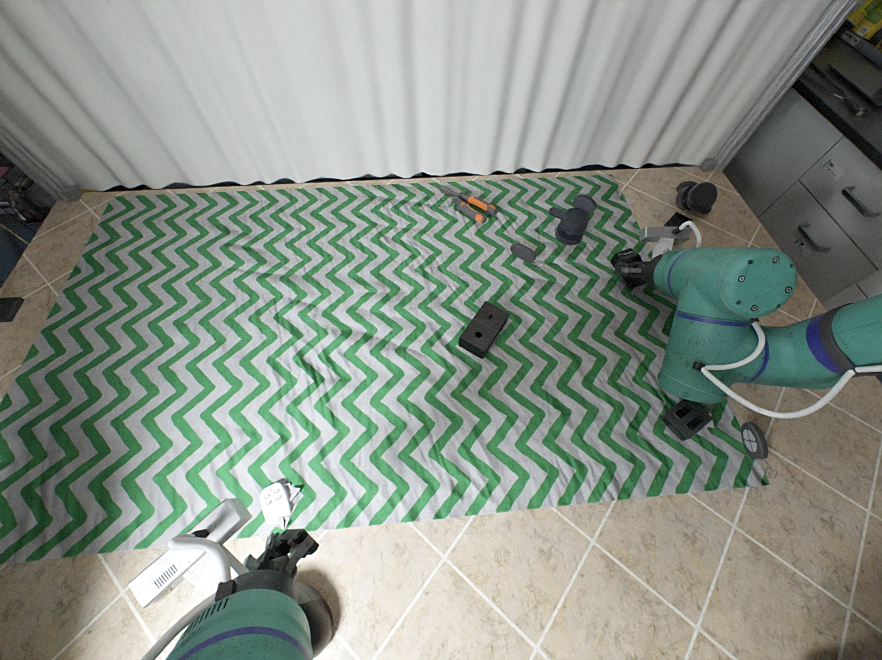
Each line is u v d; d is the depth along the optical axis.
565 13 0.733
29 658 0.496
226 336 0.752
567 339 0.763
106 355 0.725
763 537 0.586
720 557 0.571
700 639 0.520
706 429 0.670
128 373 0.707
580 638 0.518
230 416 0.668
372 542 0.572
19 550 0.558
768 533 0.589
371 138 0.918
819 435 0.671
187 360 0.723
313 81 0.791
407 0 0.690
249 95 0.816
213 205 0.946
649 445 0.655
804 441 0.665
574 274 0.852
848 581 0.558
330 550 0.566
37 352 0.726
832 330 0.481
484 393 0.700
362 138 0.930
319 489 0.609
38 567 0.548
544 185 1.010
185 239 0.885
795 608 0.540
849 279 1.079
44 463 0.622
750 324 0.584
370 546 0.570
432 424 0.668
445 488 0.613
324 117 0.858
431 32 0.732
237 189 0.980
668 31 0.773
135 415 0.666
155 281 0.820
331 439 0.651
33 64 0.724
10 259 1.804
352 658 0.502
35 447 0.634
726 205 0.984
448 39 0.742
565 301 0.812
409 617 0.526
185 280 0.823
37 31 0.672
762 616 0.534
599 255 0.883
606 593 0.545
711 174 1.049
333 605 0.531
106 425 0.656
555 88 0.849
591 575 0.556
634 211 0.965
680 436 0.654
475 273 0.848
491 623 0.524
